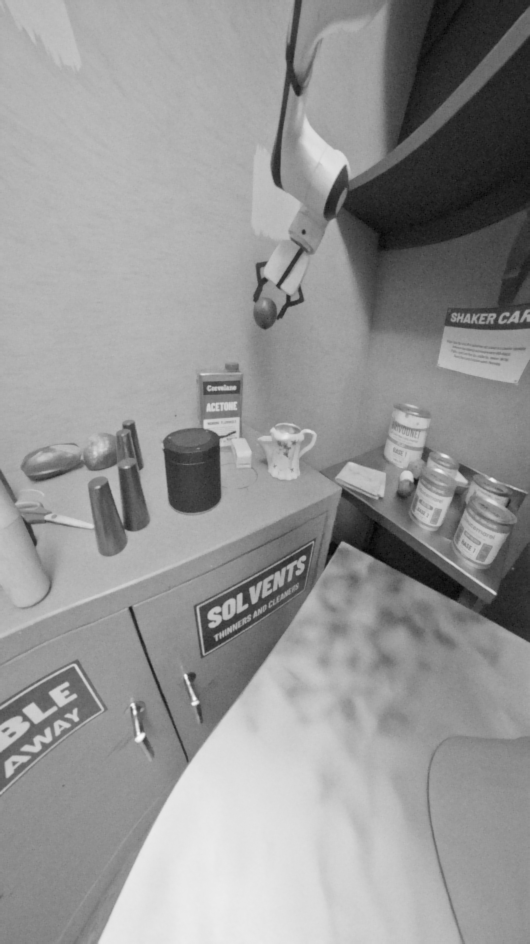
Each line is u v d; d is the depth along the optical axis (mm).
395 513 680
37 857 372
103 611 288
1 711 250
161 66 434
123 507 369
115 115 416
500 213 654
